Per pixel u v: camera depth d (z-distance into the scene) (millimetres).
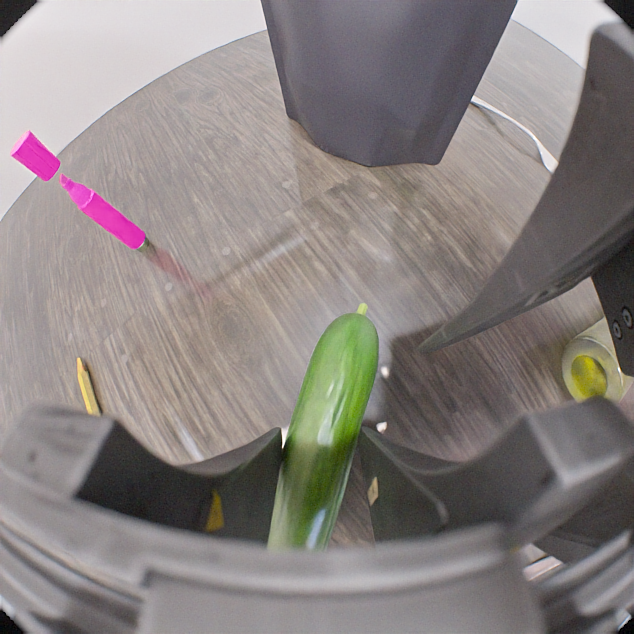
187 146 221
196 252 195
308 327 178
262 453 91
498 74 234
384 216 192
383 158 192
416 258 184
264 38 269
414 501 56
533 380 161
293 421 134
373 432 114
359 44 108
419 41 96
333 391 130
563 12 186
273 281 186
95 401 171
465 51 96
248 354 177
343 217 193
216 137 221
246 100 231
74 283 199
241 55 259
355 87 137
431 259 183
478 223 187
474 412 161
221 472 57
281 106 225
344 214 194
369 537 148
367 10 87
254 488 79
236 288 186
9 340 195
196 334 182
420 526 51
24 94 141
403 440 160
